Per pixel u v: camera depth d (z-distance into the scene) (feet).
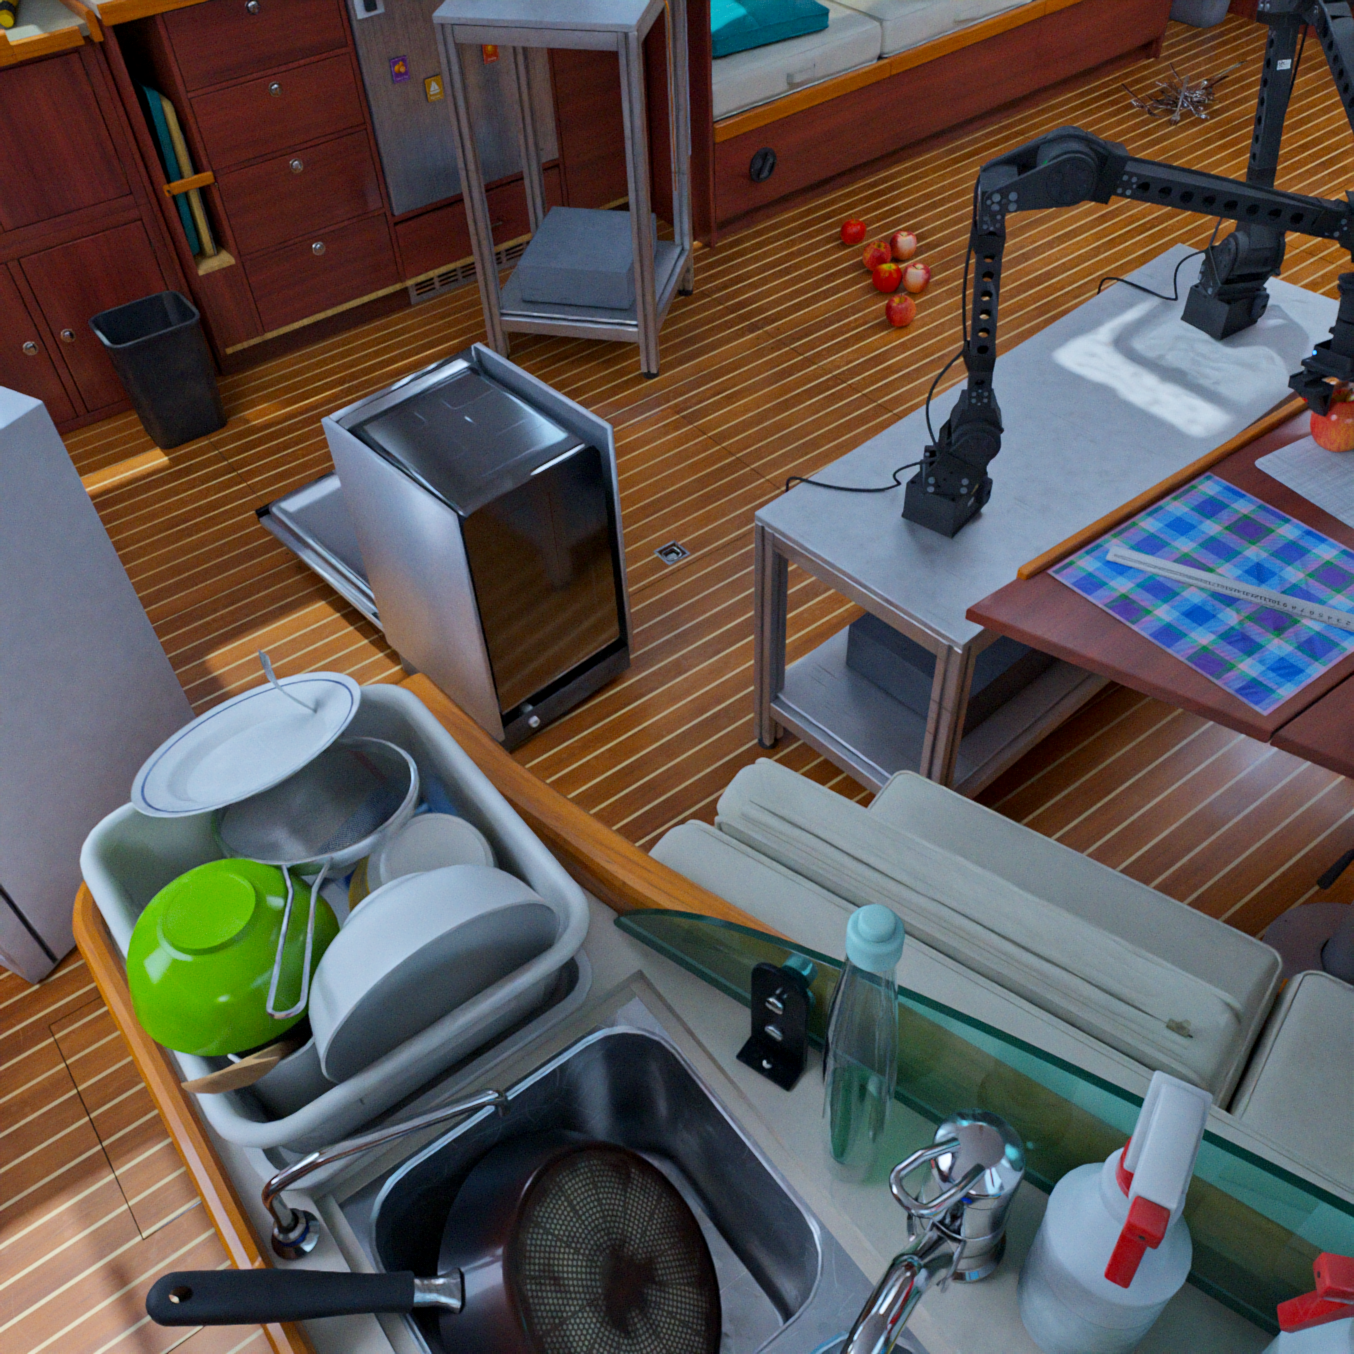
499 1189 3.079
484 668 7.117
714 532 9.195
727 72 11.180
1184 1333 2.733
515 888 2.860
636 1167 3.325
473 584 6.814
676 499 9.477
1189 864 7.052
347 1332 2.804
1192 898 6.901
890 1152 3.020
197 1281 2.629
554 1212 3.076
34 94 8.903
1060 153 4.964
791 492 6.591
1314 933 6.651
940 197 12.538
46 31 8.687
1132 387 7.090
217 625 8.741
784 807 3.818
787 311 11.227
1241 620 5.014
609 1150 3.296
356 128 10.184
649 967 3.388
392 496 6.766
